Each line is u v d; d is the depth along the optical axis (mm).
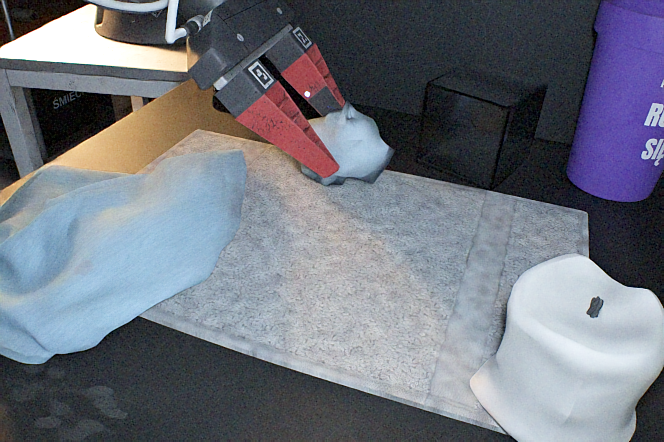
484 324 333
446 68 556
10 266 350
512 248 397
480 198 452
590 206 456
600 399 230
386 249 391
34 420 271
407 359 308
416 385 293
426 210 434
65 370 297
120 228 343
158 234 347
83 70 751
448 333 326
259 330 322
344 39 579
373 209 433
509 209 440
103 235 337
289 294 349
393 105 598
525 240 406
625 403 235
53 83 771
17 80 776
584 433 246
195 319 327
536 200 461
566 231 418
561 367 227
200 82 373
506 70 535
